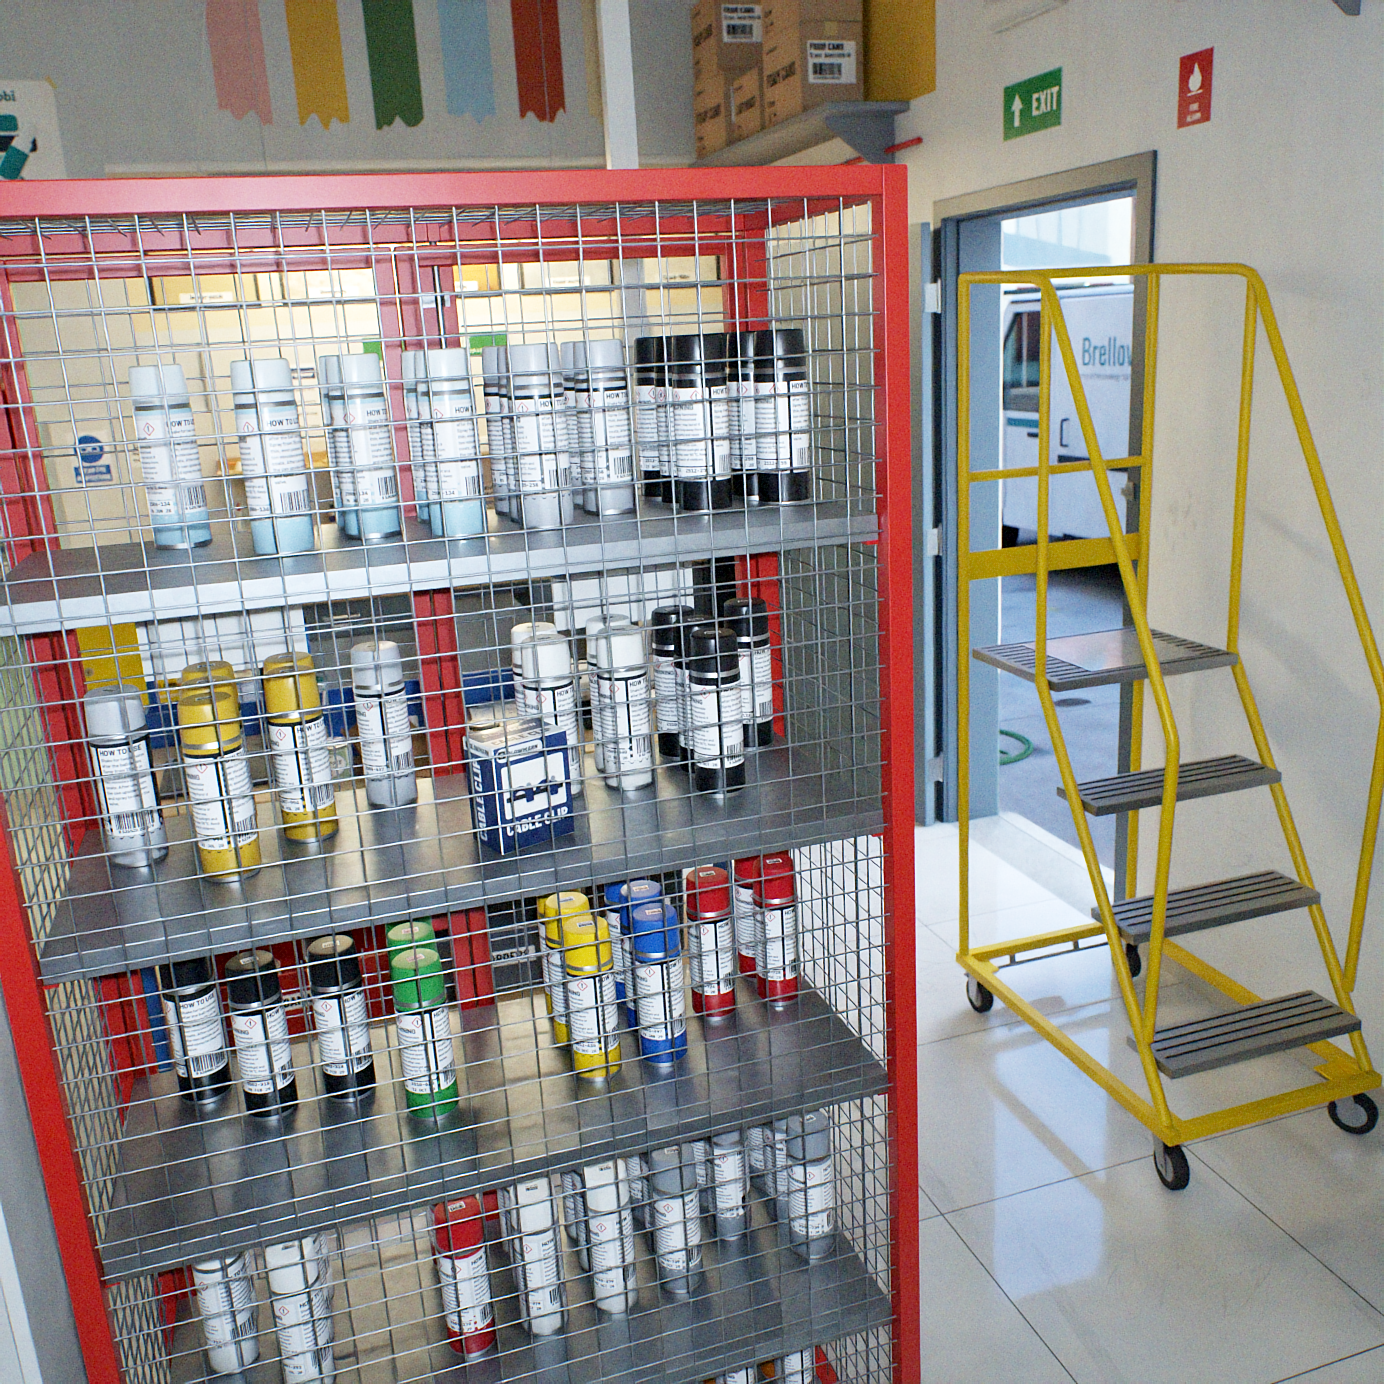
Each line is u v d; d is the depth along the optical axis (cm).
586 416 155.6
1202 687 328.9
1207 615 323.4
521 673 168.4
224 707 141.7
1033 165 368.1
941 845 453.9
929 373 428.5
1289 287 283.5
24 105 486.2
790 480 155.8
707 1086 164.5
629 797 165.1
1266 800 312.1
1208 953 340.8
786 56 452.6
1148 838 359.0
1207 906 281.2
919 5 415.6
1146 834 359.6
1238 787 288.0
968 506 309.6
